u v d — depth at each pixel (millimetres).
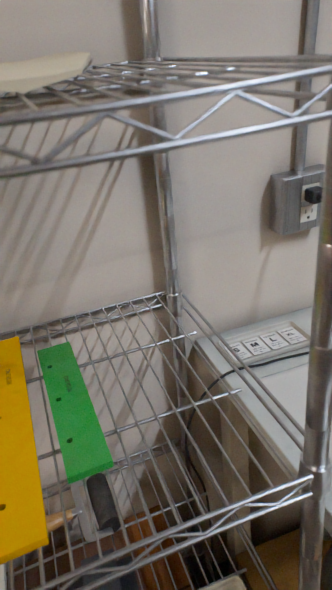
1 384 634
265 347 880
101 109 251
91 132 691
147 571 906
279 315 983
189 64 466
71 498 1010
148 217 782
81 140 691
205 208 811
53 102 658
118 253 792
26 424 561
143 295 847
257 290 933
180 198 786
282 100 772
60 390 609
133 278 824
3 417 577
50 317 803
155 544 437
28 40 618
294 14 720
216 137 280
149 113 683
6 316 775
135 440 1001
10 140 660
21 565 946
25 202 704
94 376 890
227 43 703
